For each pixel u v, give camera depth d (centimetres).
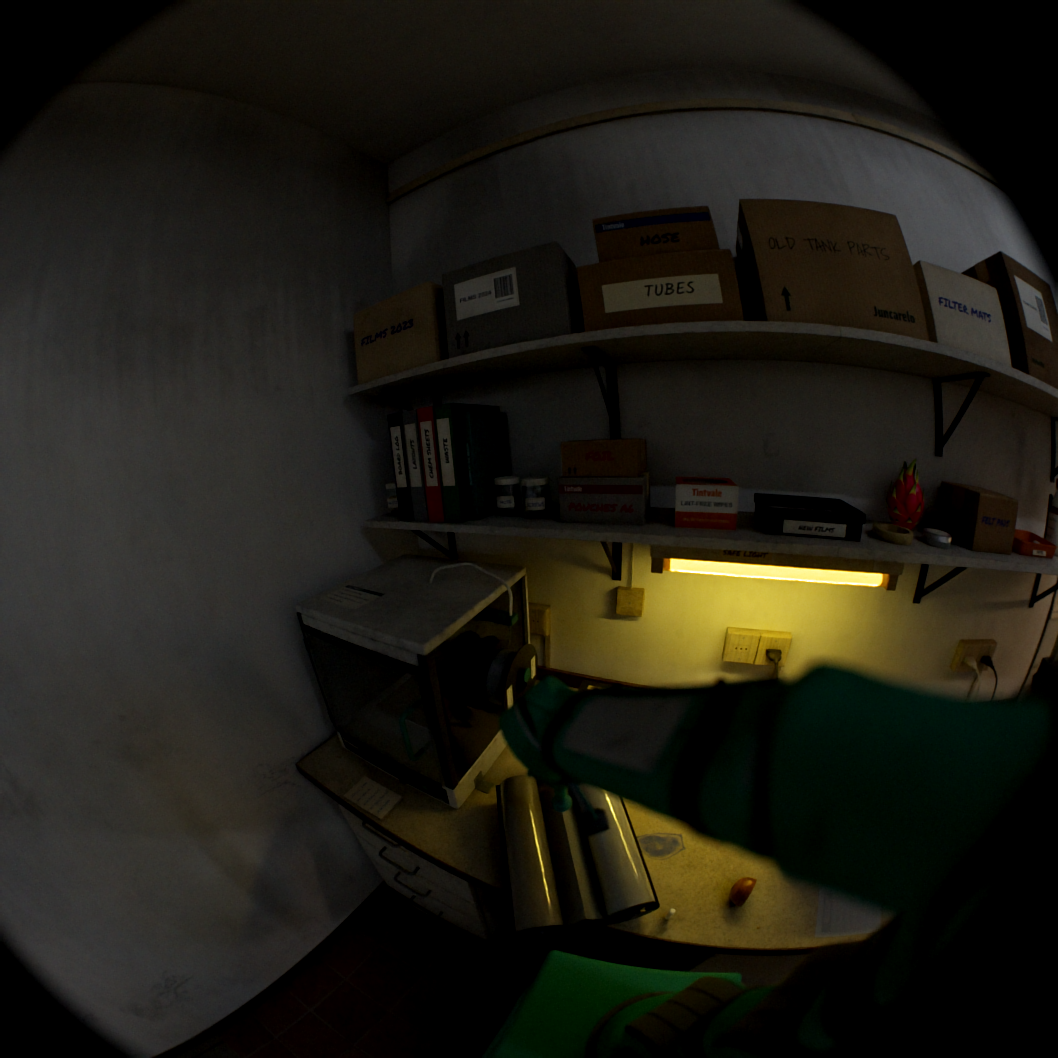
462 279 64.5
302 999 51.2
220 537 65.4
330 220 74.2
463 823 62.9
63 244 21.9
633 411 77.1
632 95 44.7
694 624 82.3
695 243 43.6
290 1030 35.9
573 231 69.4
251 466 70.4
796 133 28.9
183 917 40.3
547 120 58.5
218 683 64.3
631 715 19.3
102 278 32.7
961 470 35.3
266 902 63.0
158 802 46.8
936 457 39.5
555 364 74.9
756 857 8.1
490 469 85.2
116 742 42.1
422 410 77.9
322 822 85.7
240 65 22.6
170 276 45.0
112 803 37.4
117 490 45.6
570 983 26.0
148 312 43.7
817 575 49.7
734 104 32.5
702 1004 10.8
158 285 43.5
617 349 60.9
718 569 59.8
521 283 59.6
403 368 78.3
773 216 33.0
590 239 68.3
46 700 30.8
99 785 36.2
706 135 42.5
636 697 21.4
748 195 45.4
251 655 71.9
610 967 27.3
